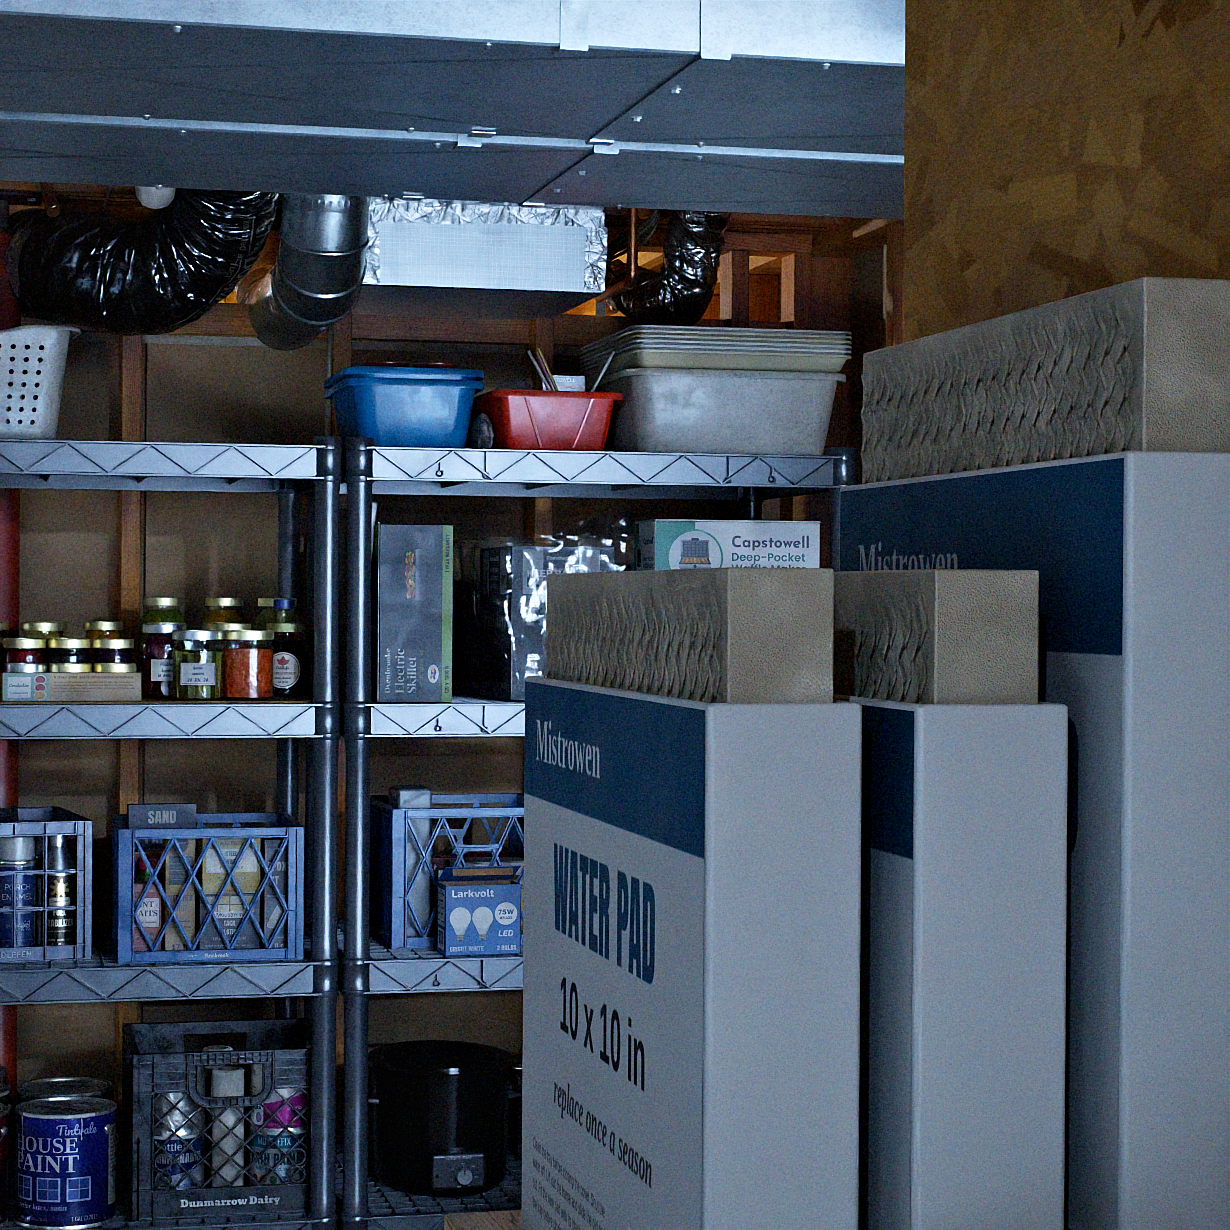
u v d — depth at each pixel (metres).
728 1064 0.730
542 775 0.943
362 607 4.379
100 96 2.802
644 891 0.797
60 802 5.050
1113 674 0.741
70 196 4.900
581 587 0.915
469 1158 4.505
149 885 4.331
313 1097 4.376
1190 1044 0.738
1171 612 0.735
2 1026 4.851
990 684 0.742
